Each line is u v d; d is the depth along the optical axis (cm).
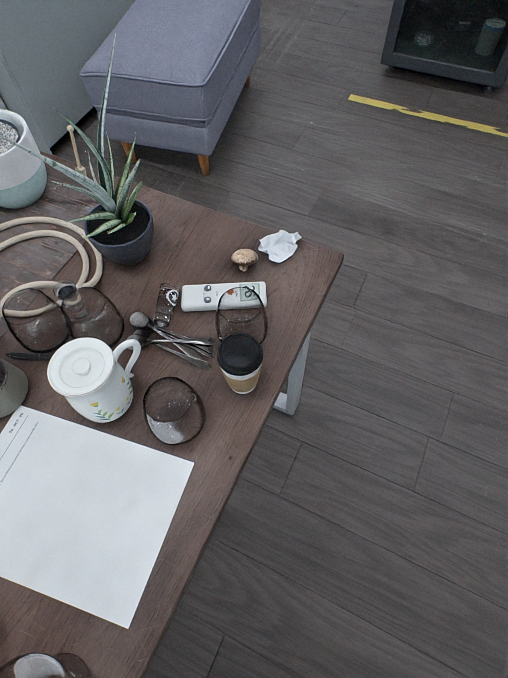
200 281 81.7
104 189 71.4
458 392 148.5
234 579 123.0
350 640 115.6
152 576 58.0
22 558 59.5
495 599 119.4
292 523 129.6
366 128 218.3
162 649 115.8
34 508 62.6
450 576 122.2
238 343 62.7
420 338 159.1
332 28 263.9
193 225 88.7
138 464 65.2
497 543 125.9
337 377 152.4
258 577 123.1
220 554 126.1
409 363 154.3
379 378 151.8
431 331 160.5
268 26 267.1
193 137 181.6
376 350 157.2
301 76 241.3
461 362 154.0
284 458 139.0
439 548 125.6
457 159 205.3
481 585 121.0
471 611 118.2
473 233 182.9
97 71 168.5
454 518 129.3
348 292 170.0
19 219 88.8
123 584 57.6
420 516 129.8
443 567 123.3
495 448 139.0
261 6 278.7
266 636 116.5
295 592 121.1
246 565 124.6
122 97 174.3
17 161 82.3
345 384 151.0
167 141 186.9
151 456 65.7
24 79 184.2
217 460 65.2
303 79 239.9
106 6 208.8
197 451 65.9
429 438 141.1
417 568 123.3
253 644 115.7
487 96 227.4
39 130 199.0
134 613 56.1
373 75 239.7
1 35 169.9
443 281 171.4
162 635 55.8
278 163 207.6
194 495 62.8
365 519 129.7
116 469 64.9
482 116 219.8
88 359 61.7
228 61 182.9
